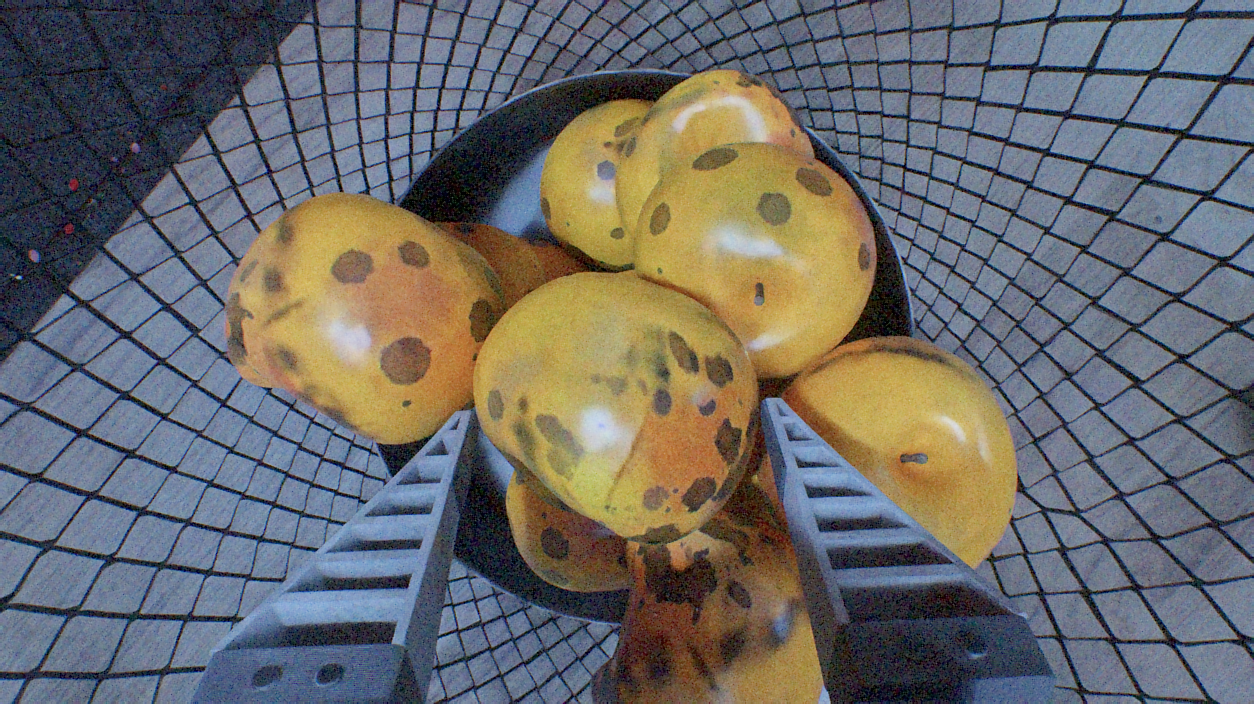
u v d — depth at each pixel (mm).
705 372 184
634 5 399
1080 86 183
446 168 341
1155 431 190
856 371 223
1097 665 425
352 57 399
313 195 256
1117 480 419
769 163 228
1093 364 414
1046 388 415
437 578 160
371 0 397
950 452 216
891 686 128
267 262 200
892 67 403
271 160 402
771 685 200
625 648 210
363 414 202
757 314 236
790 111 286
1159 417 417
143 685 419
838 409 218
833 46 402
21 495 411
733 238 219
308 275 194
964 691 129
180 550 414
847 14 401
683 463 180
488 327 219
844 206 228
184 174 402
